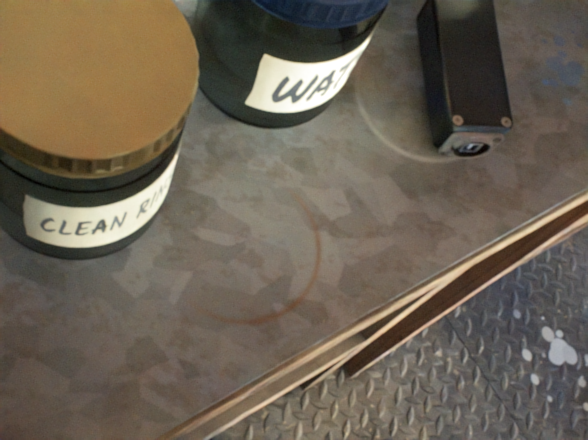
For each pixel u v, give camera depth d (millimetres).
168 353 458
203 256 481
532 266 1572
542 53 582
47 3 370
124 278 467
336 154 522
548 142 559
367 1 411
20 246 461
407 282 503
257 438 1357
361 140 529
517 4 592
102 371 448
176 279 473
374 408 1415
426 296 959
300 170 513
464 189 533
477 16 542
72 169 357
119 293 464
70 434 434
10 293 451
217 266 481
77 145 351
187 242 482
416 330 1163
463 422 1441
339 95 537
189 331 465
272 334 474
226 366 463
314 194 510
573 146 562
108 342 453
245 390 461
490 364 1487
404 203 521
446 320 1498
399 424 1415
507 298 1538
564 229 832
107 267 467
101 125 356
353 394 1416
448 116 514
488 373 1481
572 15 599
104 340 453
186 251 480
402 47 560
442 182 532
